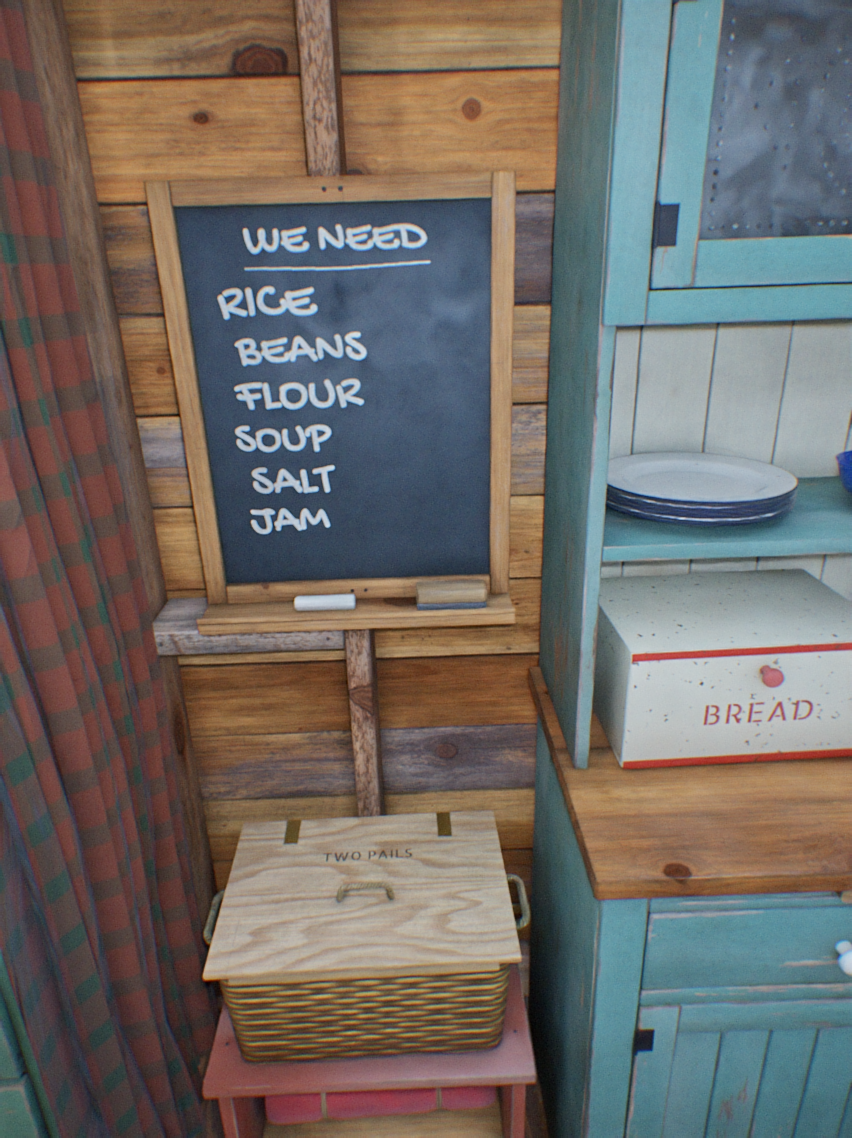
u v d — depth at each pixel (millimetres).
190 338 1067
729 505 919
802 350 1100
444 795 1591
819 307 794
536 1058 1514
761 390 1120
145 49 1080
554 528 1114
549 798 1244
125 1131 1089
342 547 1203
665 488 1022
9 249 859
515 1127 1179
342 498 1172
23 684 838
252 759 1545
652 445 1148
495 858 1202
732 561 1224
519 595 1418
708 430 1141
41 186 930
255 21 1070
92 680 976
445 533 1198
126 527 1121
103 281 1156
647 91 716
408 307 1068
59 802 901
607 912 894
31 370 870
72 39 1073
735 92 724
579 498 941
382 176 994
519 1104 1159
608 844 900
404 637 1446
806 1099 1040
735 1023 970
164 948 1241
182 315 1054
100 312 1140
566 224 961
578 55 868
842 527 951
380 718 1514
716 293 786
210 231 1025
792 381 1117
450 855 1211
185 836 1456
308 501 1173
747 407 1130
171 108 1107
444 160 1141
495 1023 1111
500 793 1592
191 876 1375
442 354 1094
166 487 1324
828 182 755
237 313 1065
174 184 992
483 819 1287
